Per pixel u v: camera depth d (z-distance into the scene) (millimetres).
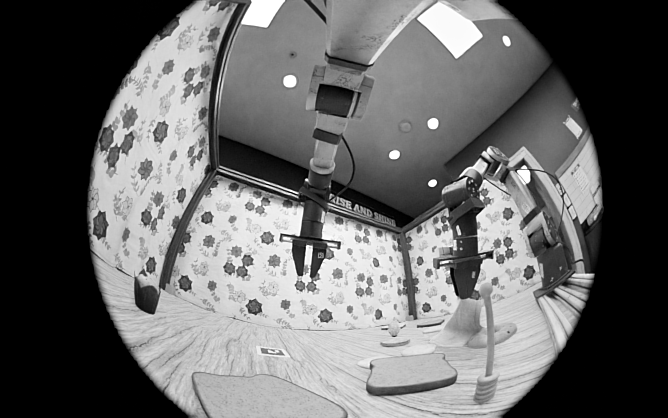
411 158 1964
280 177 1822
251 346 199
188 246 468
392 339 320
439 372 87
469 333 199
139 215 187
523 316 118
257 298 548
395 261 1094
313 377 127
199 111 354
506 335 92
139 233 185
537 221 182
